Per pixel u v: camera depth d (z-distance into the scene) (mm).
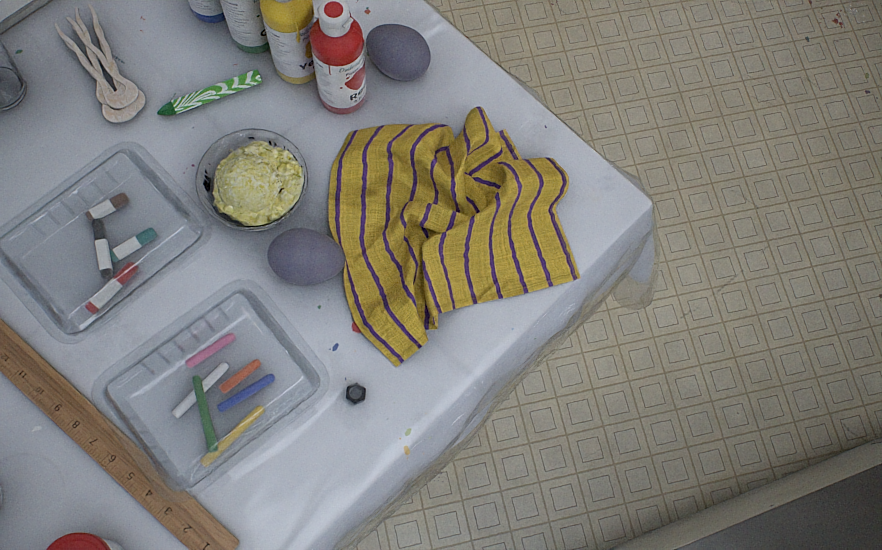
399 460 845
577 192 937
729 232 1721
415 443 850
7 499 808
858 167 1782
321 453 837
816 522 1247
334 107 932
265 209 883
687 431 1595
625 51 1833
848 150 1793
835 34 1877
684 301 1671
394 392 859
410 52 914
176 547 804
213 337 865
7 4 946
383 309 860
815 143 1793
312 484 828
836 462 1488
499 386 946
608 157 1755
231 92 938
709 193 1744
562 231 920
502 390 1597
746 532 1237
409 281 853
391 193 920
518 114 961
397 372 866
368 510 857
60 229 890
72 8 968
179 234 896
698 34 1856
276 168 895
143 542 803
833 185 1766
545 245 914
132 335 861
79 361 850
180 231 897
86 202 900
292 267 837
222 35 969
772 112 1809
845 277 1706
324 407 851
